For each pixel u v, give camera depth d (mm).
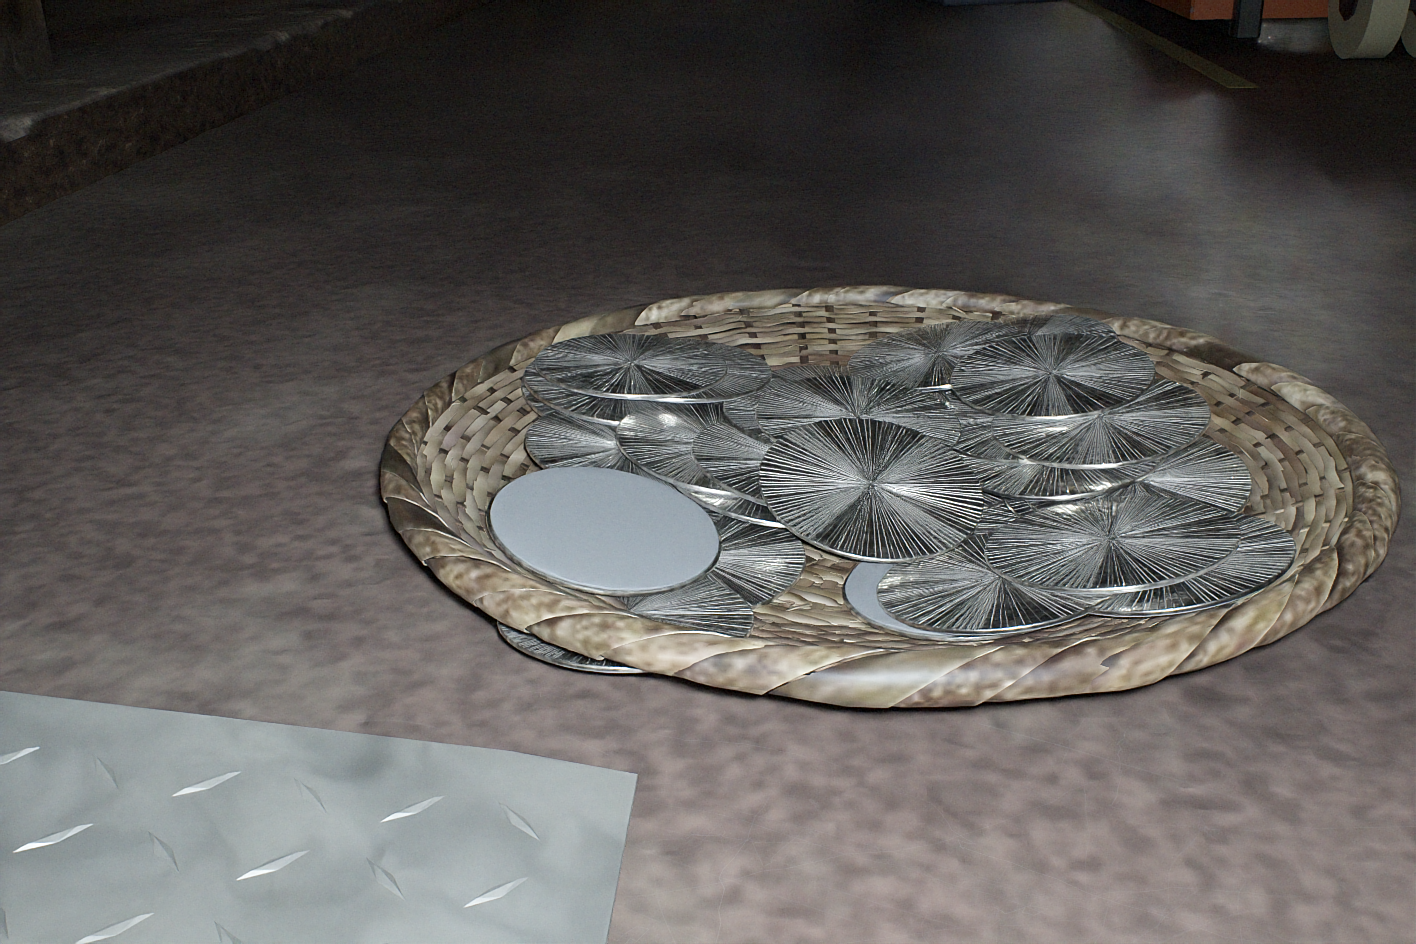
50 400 860
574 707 529
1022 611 532
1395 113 1630
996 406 691
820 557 628
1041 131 1585
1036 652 455
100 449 783
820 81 1988
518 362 769
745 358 771
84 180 1466
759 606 580
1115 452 637
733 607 567
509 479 673
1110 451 639
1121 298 987
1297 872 431
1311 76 1904
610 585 562
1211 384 727
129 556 659
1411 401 791
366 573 635
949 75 2002
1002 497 664
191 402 849
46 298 1075
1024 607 535
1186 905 420
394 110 1865
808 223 1217
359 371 892
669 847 452
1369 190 1272
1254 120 1614
